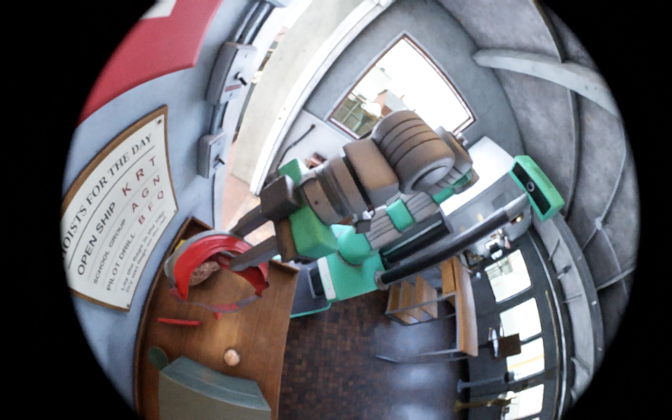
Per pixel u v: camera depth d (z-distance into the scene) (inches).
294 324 45.77
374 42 26.37
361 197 5.76
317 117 44.26
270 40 7.17
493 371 60.88
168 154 5.64
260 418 4.09
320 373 39.56
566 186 20.09
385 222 19.90
